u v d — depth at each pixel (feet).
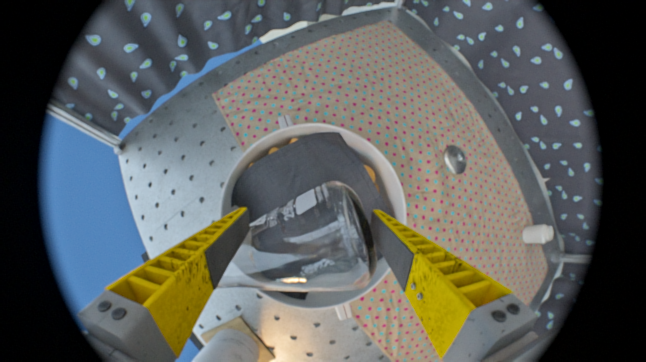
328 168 0.947
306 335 0.999
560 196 1.172
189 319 0.166
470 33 1.322
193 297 0.186
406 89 1.389
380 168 0.987
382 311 1.054
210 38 1.156
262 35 1.408
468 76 1.517
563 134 0.940
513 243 1.192
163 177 1.135
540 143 1.219
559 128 0.954
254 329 1.005
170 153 1.172
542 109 1.040
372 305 1.060
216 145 1.205
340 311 0.810
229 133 1.227
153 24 0.745
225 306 1.002
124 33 0.617
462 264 0.200
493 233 1.199
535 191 1.322
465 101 1.430
